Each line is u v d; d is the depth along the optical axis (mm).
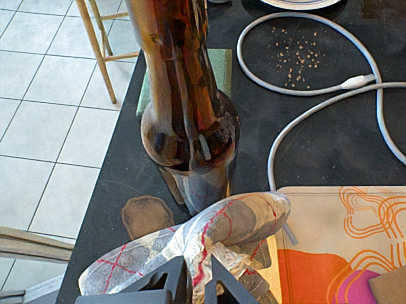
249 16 444
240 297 116
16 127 1474
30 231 1239
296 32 424
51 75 1613
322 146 343
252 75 387
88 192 1300
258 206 199
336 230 299
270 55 408
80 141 1418
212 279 125
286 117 363
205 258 134
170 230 305
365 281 278
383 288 261
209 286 122
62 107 1513
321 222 304
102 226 316
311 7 420
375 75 378
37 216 1265
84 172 1344
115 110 1489
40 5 1874
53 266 1170
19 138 1444
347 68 391
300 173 330
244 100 378
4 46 1730
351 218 304
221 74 385
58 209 1273
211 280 125
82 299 93
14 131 1464
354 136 346
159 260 274
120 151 355
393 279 266
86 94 1542
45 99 1542
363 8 438
